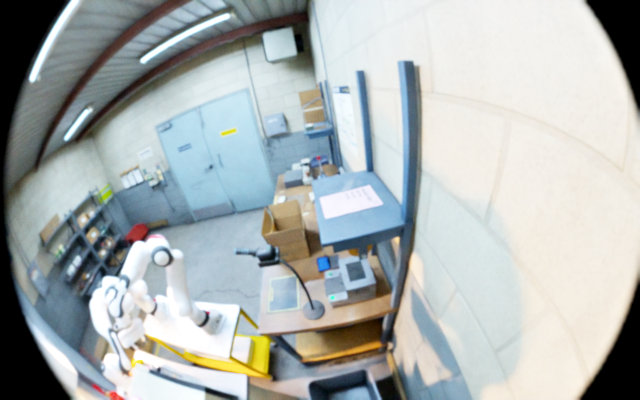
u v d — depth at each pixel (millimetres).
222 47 2241
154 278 2332
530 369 111
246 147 3099
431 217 505
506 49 143
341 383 1033
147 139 2663
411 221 600
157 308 972
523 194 195
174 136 2762
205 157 3056
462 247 374
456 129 328
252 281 2240
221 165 3119
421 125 456
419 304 648
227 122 2844
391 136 669
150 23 645
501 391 154
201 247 2916
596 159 60
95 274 1728
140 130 2543
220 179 3297
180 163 3016
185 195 3332
